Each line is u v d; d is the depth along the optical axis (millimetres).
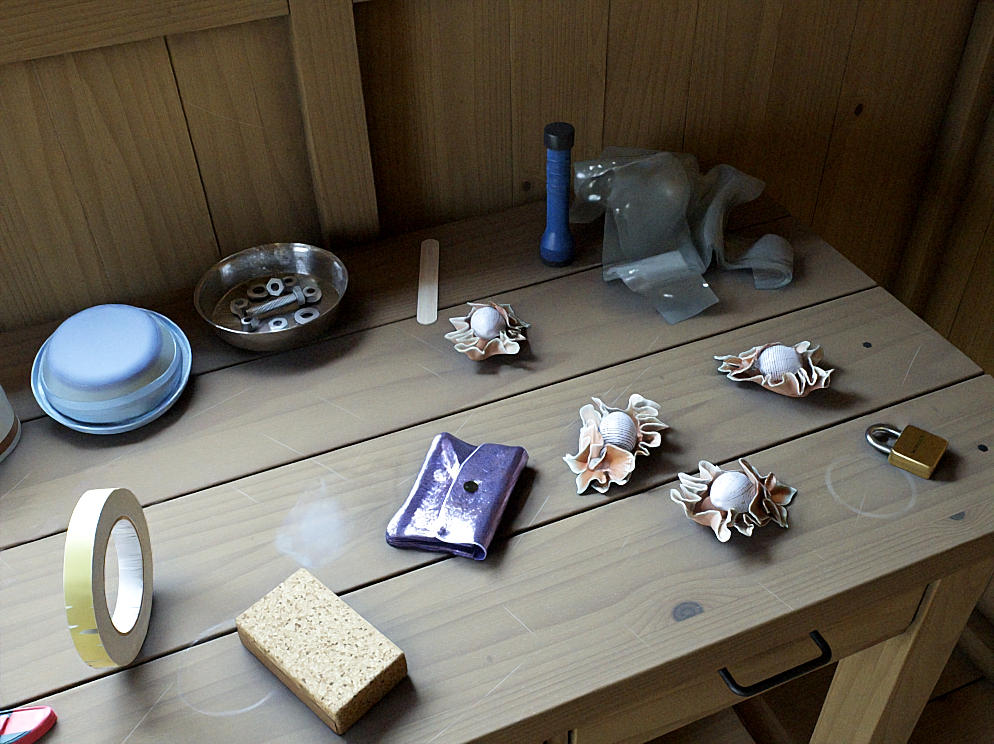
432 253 1061
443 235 1090
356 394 894
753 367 892
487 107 1090
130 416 855
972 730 1561
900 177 1425
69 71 897
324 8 912
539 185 1181
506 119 1109
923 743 1547
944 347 920
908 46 1275
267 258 1014
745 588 721
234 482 816
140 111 944
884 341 930
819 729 1148
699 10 1118
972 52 1304
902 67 1293
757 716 1376
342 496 801
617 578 731
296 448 844
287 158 1034
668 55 1141
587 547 754
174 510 794
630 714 804
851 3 1198
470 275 1031
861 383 886
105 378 835
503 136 1121
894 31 1250
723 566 736
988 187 1392
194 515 790
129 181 982
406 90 1038
